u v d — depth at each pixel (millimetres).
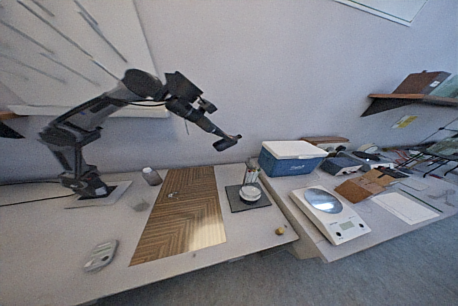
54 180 571
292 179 638
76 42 314
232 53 411
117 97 269
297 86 546
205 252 355
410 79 568
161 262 328
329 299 681
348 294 704
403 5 423
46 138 286
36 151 490
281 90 543
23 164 516
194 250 357
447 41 557
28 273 292
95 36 314
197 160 736
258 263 806
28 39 276
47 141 293
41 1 265
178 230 405
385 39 490
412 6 431
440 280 791
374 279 773
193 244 371
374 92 673
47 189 521
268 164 619
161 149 621
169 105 298
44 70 336
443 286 765
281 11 366
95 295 269
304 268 799
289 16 378
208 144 667
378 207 504
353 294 706
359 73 571
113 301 624
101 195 493
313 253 369
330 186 607
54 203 464
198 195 547
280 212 496
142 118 493
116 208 462
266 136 725
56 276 291
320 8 381
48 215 421
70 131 288
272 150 567
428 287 756
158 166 699
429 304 690
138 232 391
